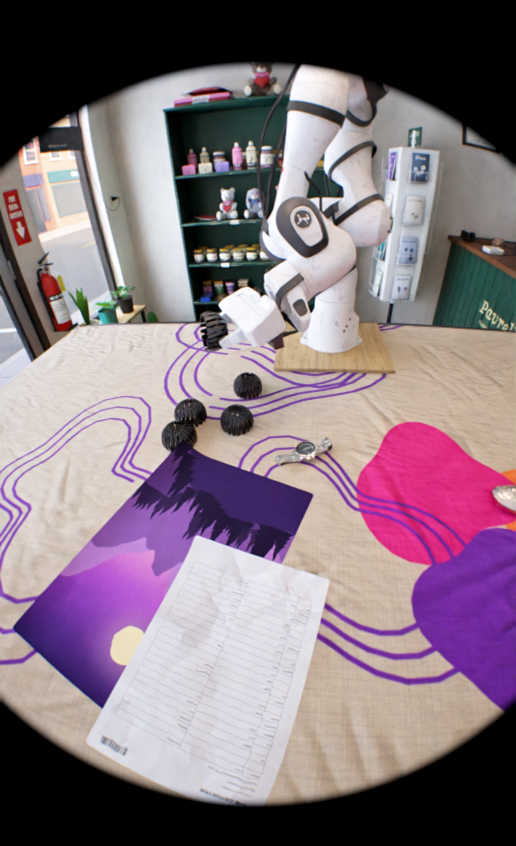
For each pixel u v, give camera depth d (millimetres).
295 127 524
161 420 745
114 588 445
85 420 762
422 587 424
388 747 288
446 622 385
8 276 1519
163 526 524
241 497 562
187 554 484
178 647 383
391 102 1764
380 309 2753
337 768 278
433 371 853
